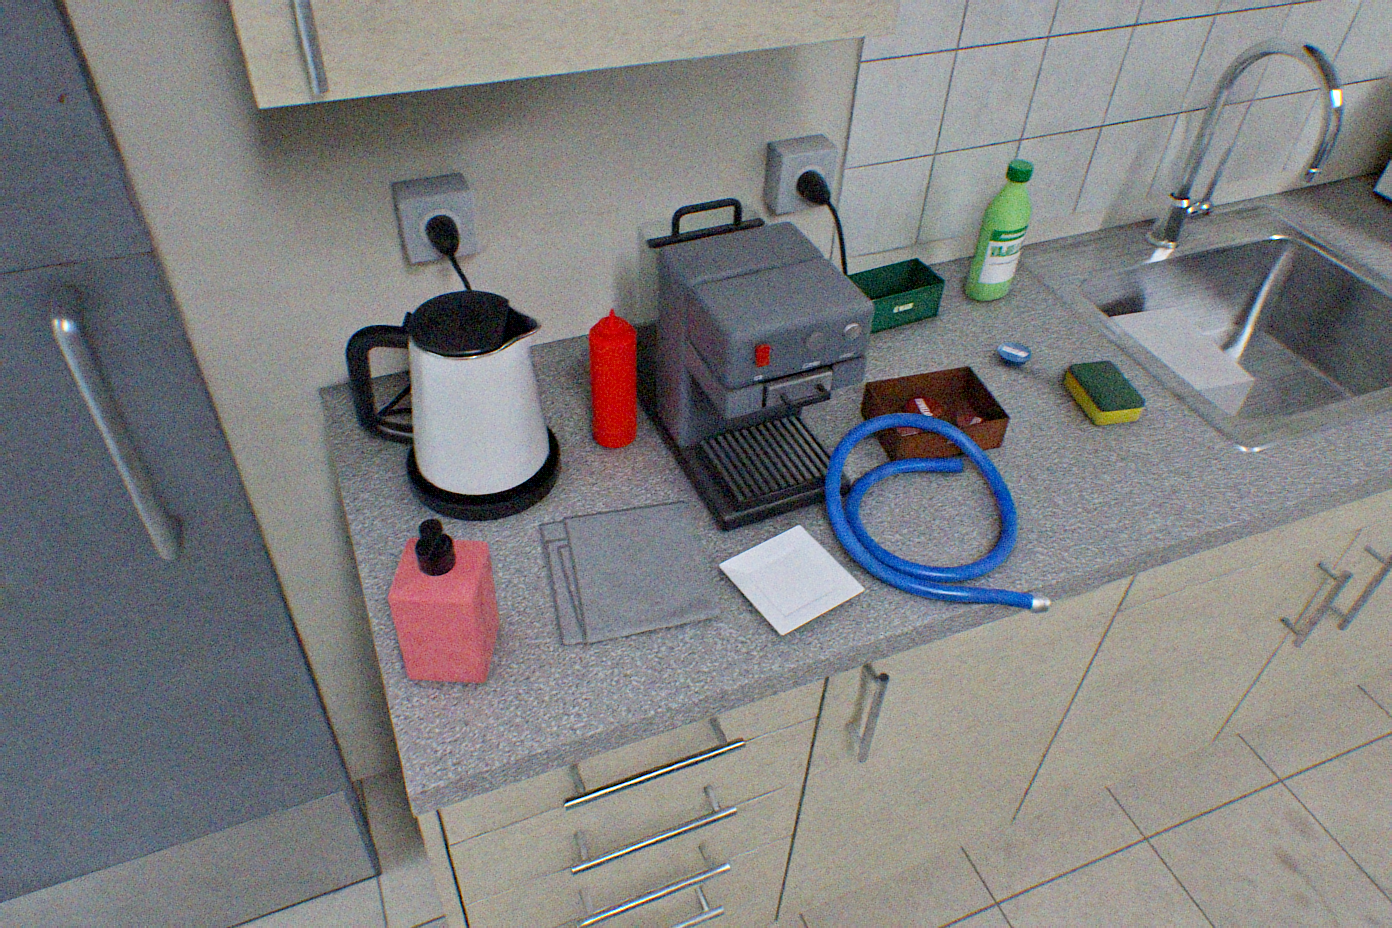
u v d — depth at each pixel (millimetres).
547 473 1198
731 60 1257
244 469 1366
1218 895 1806
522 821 1094
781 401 1065
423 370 1065
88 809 1374
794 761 1254
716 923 1493
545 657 1025
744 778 1231
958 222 1571
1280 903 1801
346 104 1113
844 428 1308
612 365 1174
